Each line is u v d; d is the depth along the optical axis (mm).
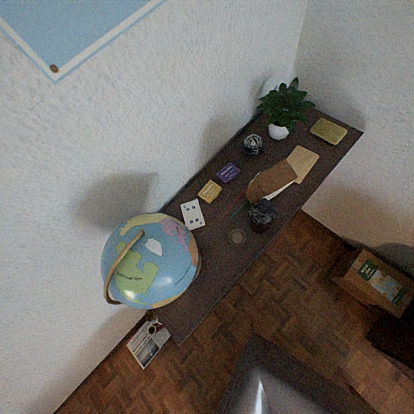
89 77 284
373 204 919
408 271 1109
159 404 1257
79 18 238
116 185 450
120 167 426
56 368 859
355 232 1200
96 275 625
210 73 444
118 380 1341
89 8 239
